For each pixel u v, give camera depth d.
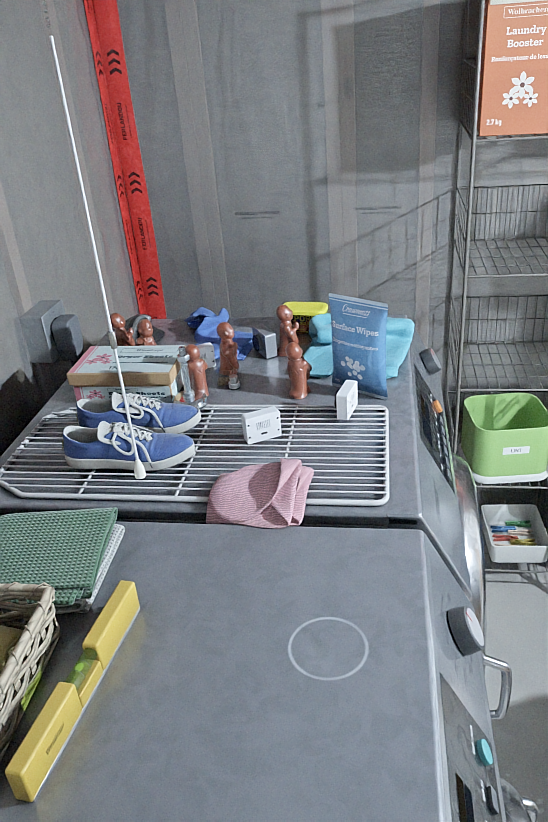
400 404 1.145
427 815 0.562
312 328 1.337
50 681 0.706
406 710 0.647
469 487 1.248
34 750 0.595
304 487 0.932
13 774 0.578
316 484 0.950
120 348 1.276
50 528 0.873
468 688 0.757
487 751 0.701
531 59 1.423
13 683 0.655
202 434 1.089
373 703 0.657
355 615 0.754
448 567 0.929
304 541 0.865
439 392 1.414
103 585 0.823
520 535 2.165
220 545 0.870
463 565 0.973
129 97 1.822
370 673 0.686
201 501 0.948
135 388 1.199
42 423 1.160
